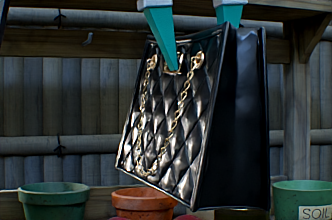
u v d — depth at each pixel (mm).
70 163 1202
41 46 952
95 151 1212
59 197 847
